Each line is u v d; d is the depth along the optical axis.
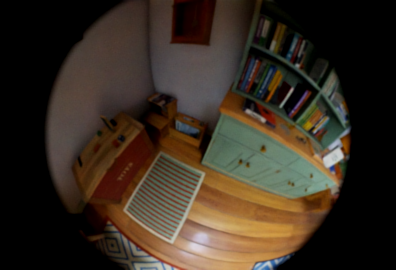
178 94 1.042
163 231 0.556
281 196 0.803
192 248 0.474
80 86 0.288
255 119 0.390
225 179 0.962
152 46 0.663
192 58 0.661
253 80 0.444
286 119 0.443
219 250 0.459
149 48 0.692
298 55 0.186
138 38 0.502
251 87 0.481
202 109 1.051
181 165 1.010
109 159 0.478
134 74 0.741
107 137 0.577
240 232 0.583
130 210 0.612
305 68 0.263
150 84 1.029
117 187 0.578
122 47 0.438
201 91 0.885
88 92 0.380
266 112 0.404
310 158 0.285
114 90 0.622
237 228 0.617
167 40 0.580
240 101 0.469
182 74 0.824
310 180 0.378
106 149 0.515
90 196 0.287
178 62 0.737
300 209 0.603
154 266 0.249
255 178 0.754
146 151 0.879
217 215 0.716
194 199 0.807
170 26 0.460
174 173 0.945
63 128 0.232
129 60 0.591
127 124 0.684
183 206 0.748
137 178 0.844
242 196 0.844
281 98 0.472
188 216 0.693
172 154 1.082
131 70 0.680
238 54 0.492
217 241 0.532
